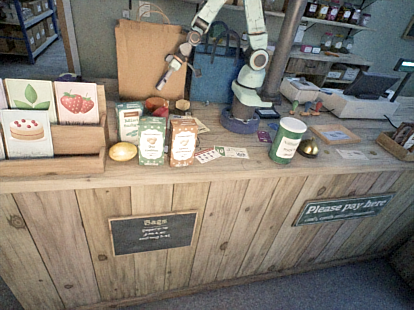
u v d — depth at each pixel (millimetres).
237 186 864
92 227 815
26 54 3403
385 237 1508
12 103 645
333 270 1554
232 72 1112
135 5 2409
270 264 1339
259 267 1331
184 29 2357
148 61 992
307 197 1018
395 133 1051
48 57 3782
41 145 645
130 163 733
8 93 634
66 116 693
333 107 1305
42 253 832
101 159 655
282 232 1150
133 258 987
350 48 3073
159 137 686
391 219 1367
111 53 2619
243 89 886
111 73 2744
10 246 775
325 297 1404
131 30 906
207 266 1176
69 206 733
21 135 625
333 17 2764
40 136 638
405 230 1520
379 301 1435
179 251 1036
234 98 962
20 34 3278
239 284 1375
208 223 959
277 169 827
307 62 2710
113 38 2537
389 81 1241
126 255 961
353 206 1141
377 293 1474
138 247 926
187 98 1183
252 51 842
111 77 2770
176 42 978
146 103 978
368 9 3017
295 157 904
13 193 657
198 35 795
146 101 986
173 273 1140
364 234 1400
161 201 816
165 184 772
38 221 739
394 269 1632
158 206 827
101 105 724
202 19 784
